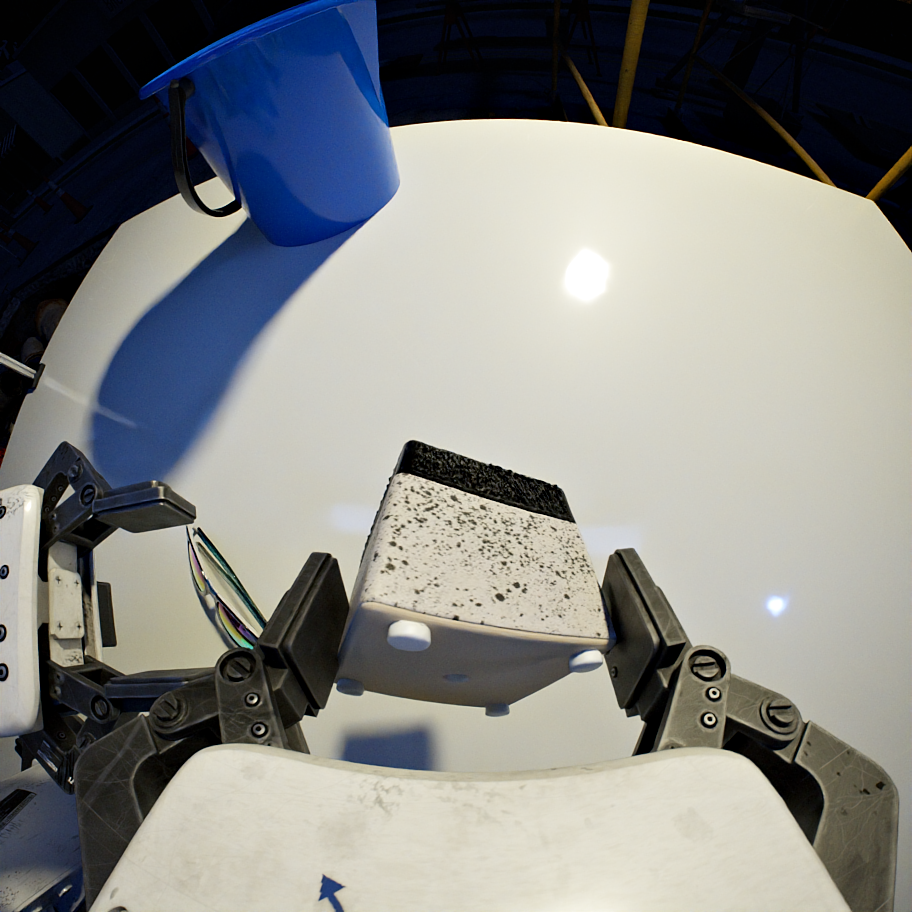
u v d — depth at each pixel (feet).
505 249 1.147
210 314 1.283
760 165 1.247
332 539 0.920
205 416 1.111
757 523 0.763
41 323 5.556
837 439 0.773
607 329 1.001
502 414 0.962
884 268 0.933
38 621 0.242
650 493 0.844
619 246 1.102
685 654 0.194
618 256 1.087
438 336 1.063
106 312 1.557
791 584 0.686
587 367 0.971
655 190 1.199
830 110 5.614
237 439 1.058
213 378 1.159
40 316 5.499
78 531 0.340
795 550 0.712
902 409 0.739
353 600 0.322
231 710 0.166
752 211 1.119
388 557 0.265
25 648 0.203
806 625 0.636
